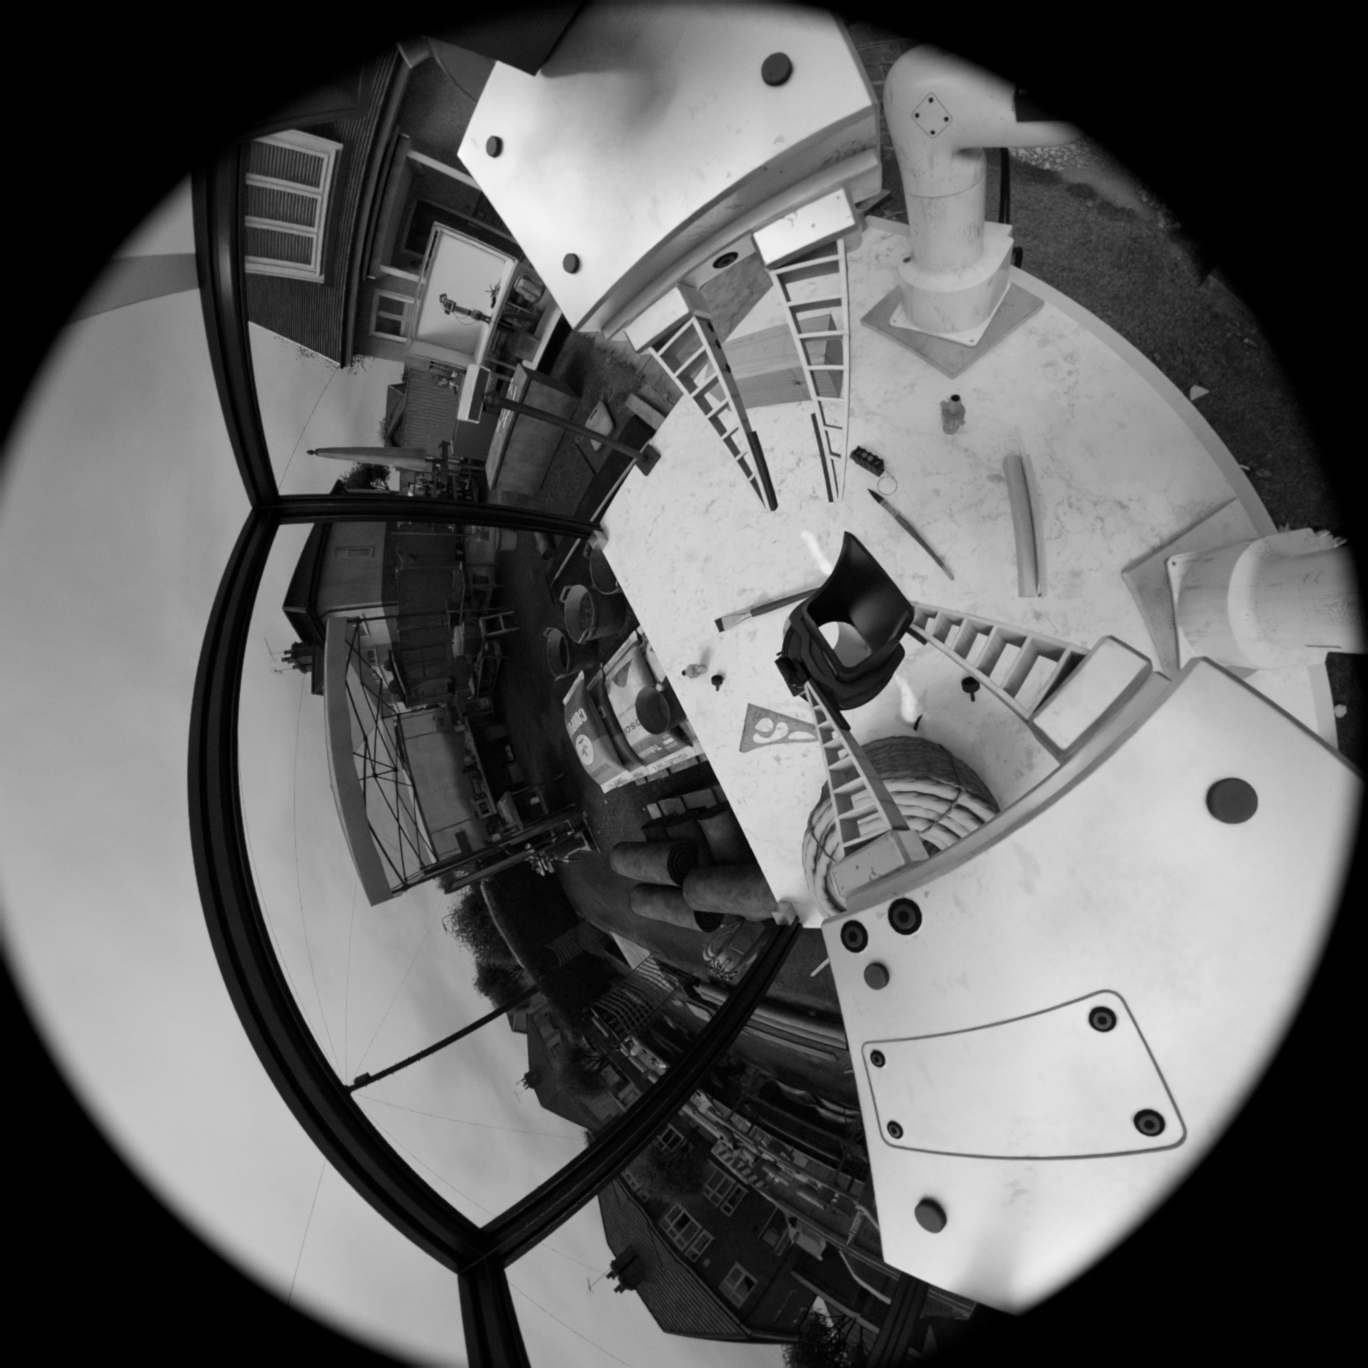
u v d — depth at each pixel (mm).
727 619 491
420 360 2606
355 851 1524
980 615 228
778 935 466
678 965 2472
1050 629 168
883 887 57
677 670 611
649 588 620
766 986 366
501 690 4759
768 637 451
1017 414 119
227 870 84
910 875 51
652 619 633
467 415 273
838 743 96
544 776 3869
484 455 2562
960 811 191
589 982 4326
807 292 201
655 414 1266
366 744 1943
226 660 131
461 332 1441
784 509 376
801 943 1333
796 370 231
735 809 570
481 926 7355
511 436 1810
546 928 4448
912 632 74
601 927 3970
